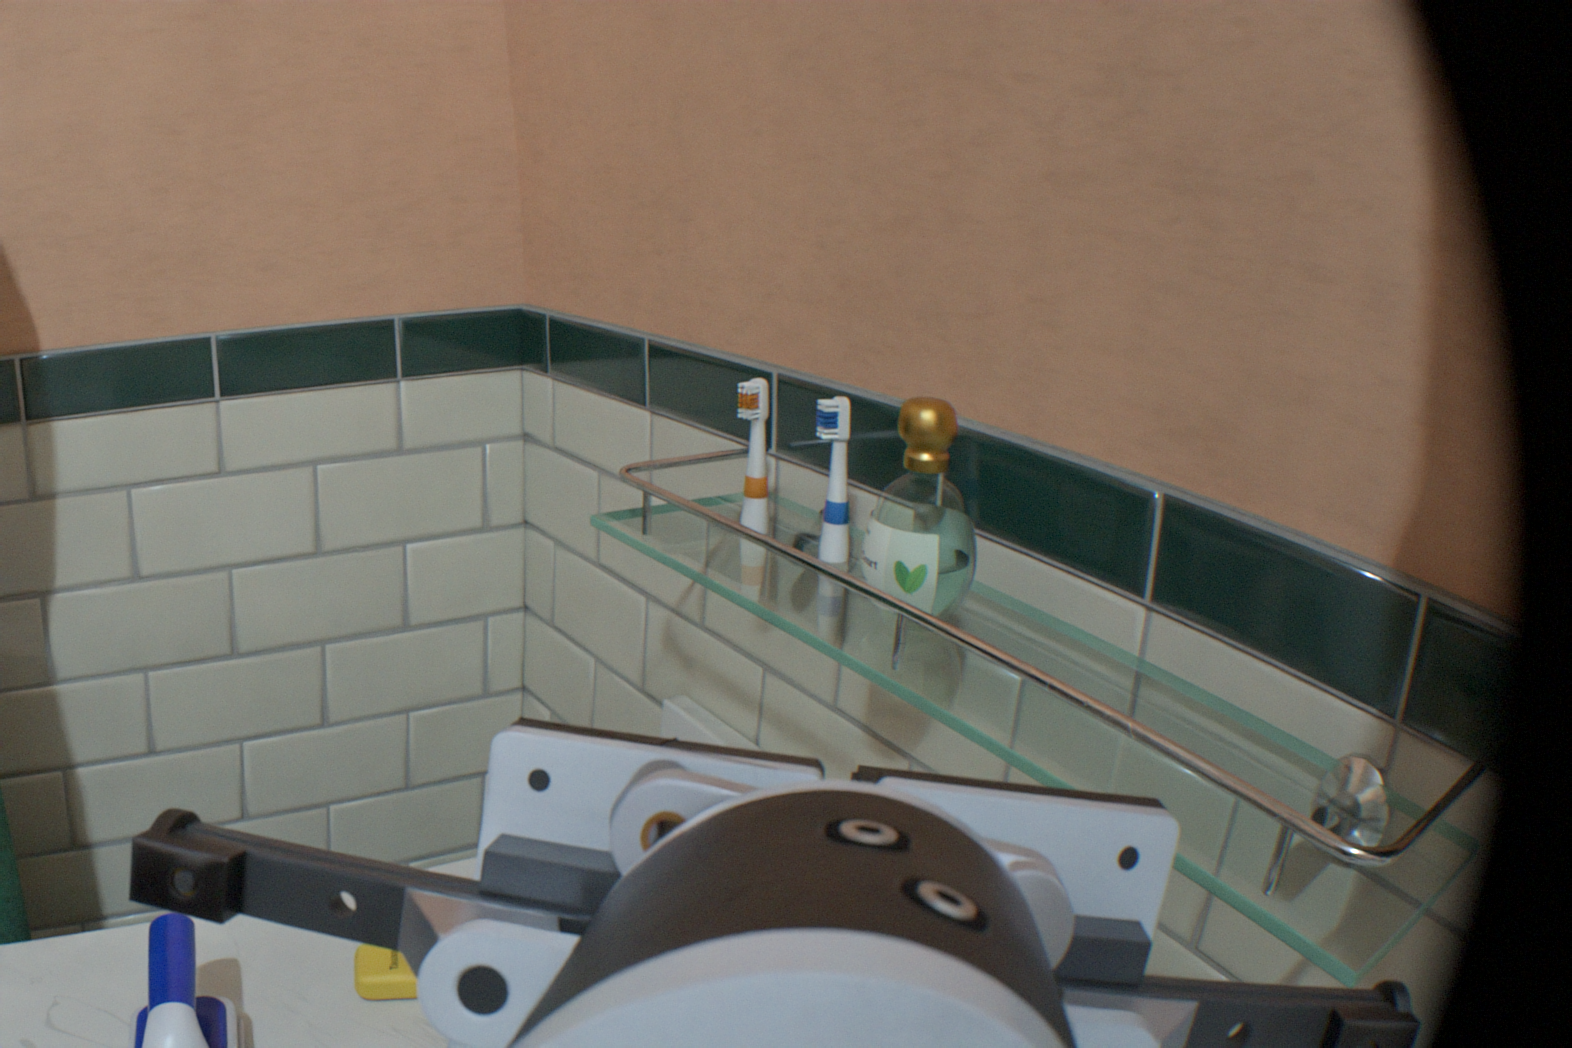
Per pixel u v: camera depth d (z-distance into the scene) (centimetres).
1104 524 43.2
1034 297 47.0
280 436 102.0
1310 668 31.2
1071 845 11.3
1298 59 27.9
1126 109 38.4
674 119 75.8
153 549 102.8
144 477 101.1
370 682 109.0
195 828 17.0
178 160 96.0
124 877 110.4
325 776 110.7
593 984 8.3
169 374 99.0
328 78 95.9
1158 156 37.2
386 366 101.5
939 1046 6.1
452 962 13.0
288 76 95.4
